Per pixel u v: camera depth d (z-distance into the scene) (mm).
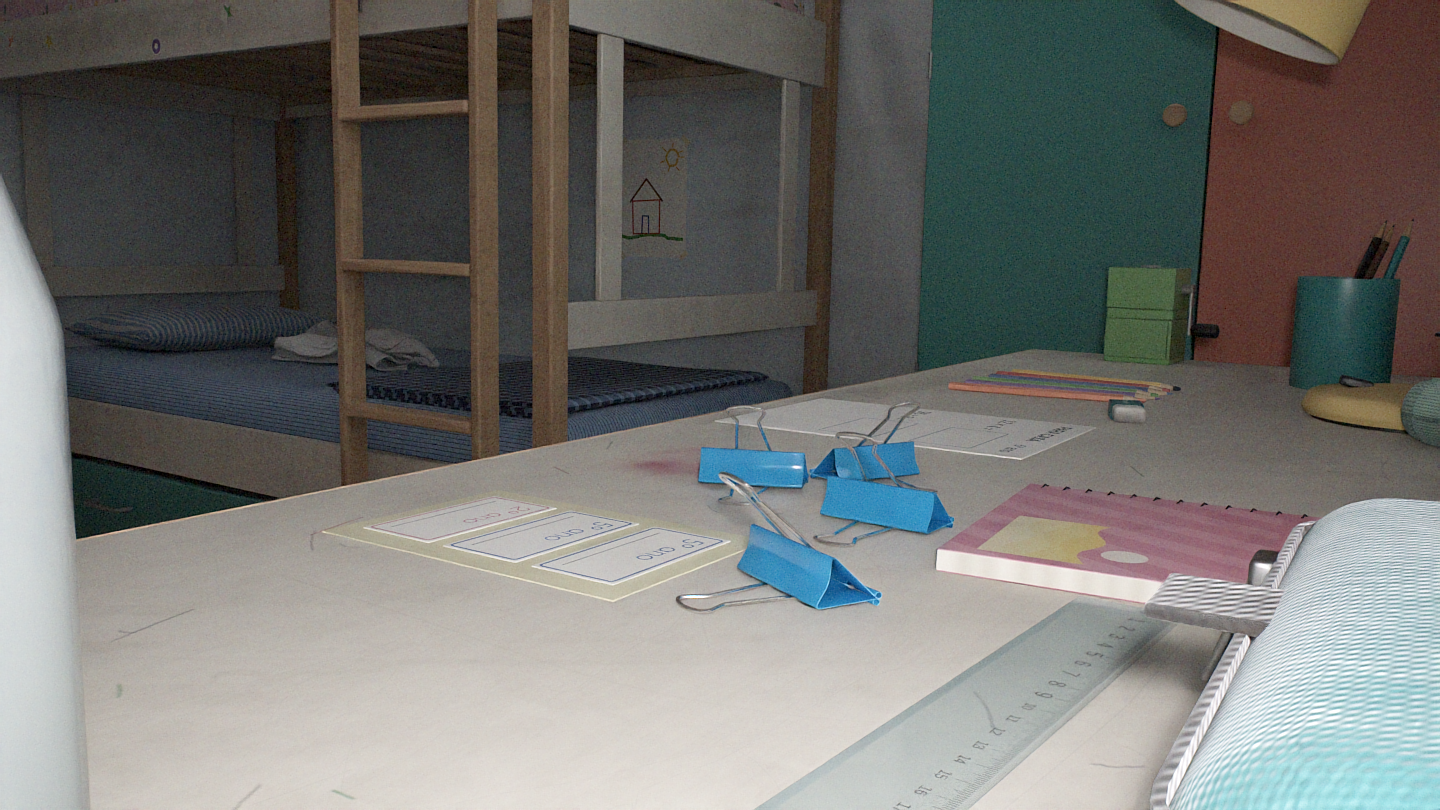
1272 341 1741
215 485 2788
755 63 2361
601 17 1955
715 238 2888
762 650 347
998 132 1939
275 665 327
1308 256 1702
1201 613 214
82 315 3279
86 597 383
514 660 334
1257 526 477
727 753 277
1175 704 312
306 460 2316
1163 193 1805
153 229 3427
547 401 1929
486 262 1936
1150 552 433
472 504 521
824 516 517
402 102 3371
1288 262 1718
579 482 578
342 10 2058
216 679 316
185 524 480
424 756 272
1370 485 612
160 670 321
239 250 3596
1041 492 534
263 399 2433
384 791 254
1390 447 733
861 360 2699
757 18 2351
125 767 263
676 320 2216
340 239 2106
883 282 2648
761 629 366
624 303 2079
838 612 384
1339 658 170
